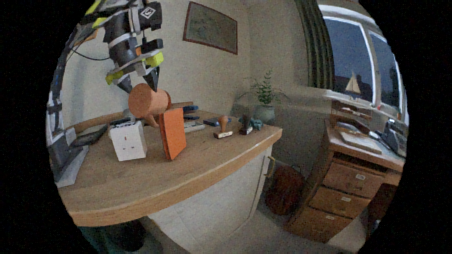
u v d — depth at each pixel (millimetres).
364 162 213
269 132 360
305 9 476
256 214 703
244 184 364
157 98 226
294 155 1091
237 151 243
